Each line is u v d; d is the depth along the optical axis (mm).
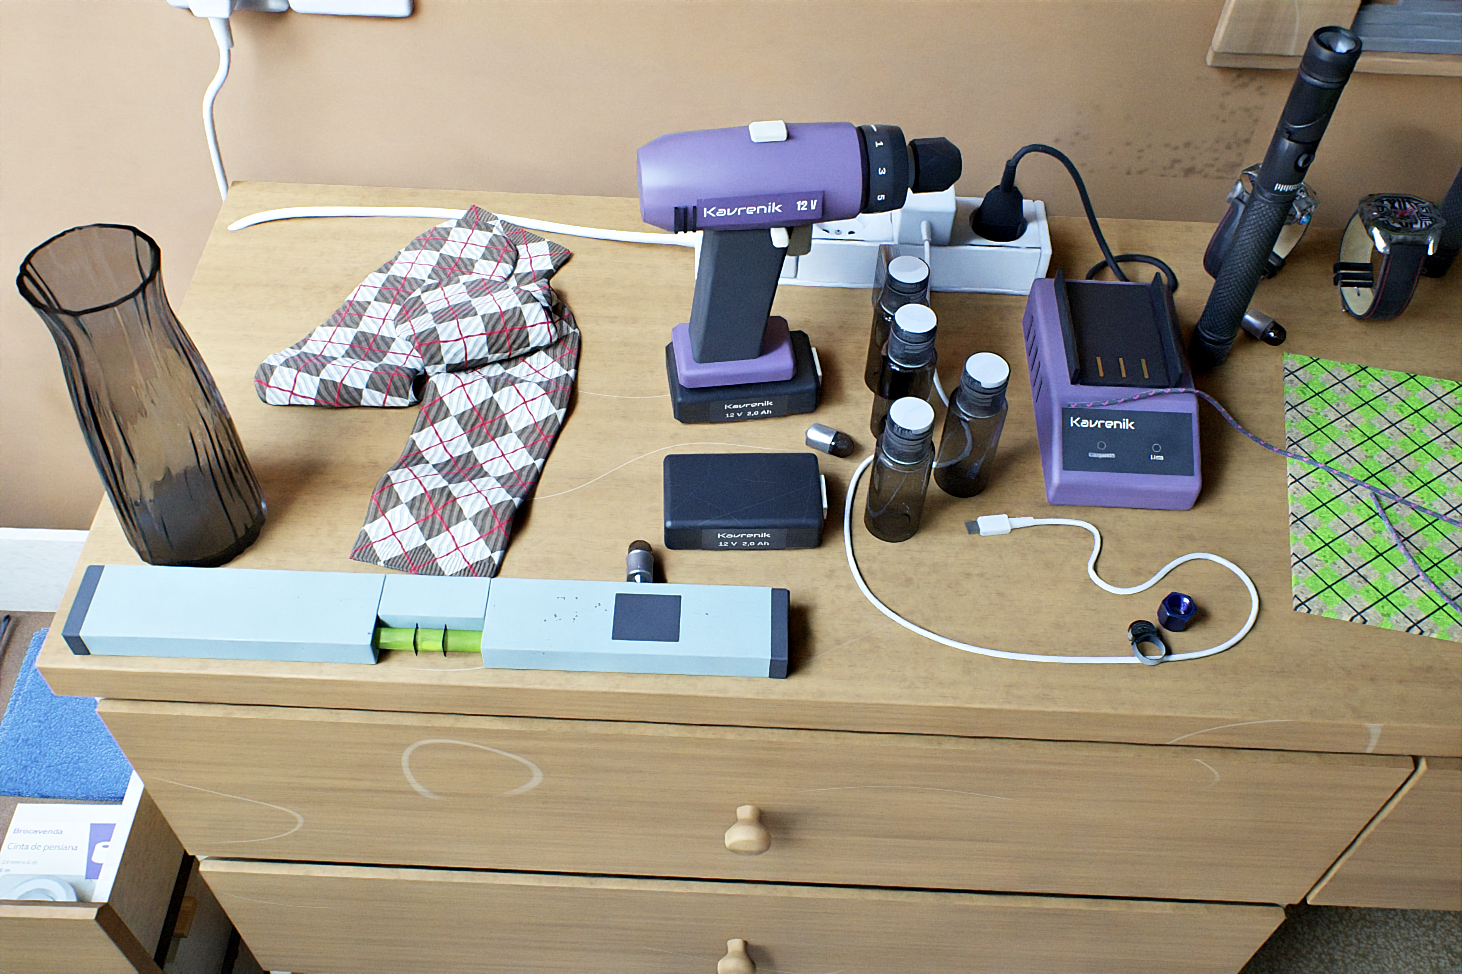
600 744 826
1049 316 901
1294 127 794
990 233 967
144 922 1097
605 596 785
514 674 777
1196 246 1021
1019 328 962
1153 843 903
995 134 1021
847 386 923
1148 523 856
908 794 862
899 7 944
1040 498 867
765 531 819
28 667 1285
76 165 1073
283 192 1033
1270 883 945
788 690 775
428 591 784
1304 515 859
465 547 824
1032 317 920
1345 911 1447
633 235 992
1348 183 1044
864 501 861
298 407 898
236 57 993
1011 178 933
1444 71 955
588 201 1035
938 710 776
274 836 942
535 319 916
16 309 1196
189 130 1044
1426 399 924
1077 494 852
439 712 828
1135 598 821
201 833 942
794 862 945
